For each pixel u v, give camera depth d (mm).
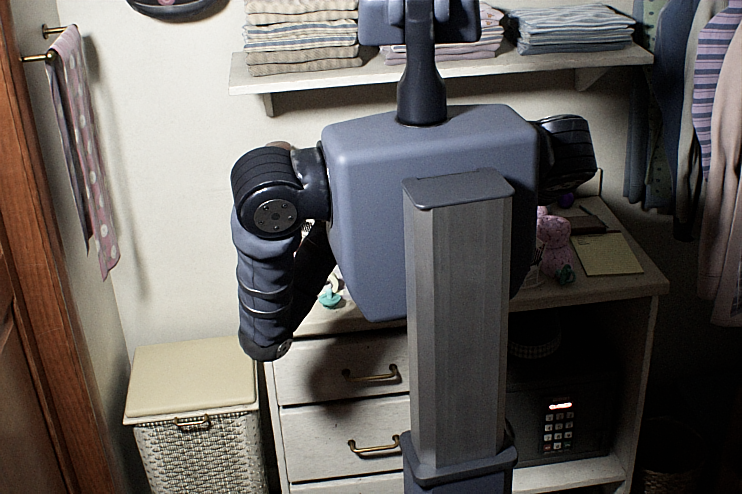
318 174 1197
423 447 1246
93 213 1700
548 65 1737
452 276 1105
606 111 2093
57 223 1633
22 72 1481
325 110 2007
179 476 2057
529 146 1165
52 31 1698
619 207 2224
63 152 1787
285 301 1367
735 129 1579
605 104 2084
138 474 2202
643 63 1759
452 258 1093
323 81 1697
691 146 1785
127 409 1949
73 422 1773
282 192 1181
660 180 2017
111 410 1990
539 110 2071
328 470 1922
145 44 1883
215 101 1964
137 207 2061
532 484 2066
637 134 2050
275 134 2019
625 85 2067
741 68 1527
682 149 1775
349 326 1744
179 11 1758
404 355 1800
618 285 1793
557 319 2065
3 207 1534
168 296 2184
